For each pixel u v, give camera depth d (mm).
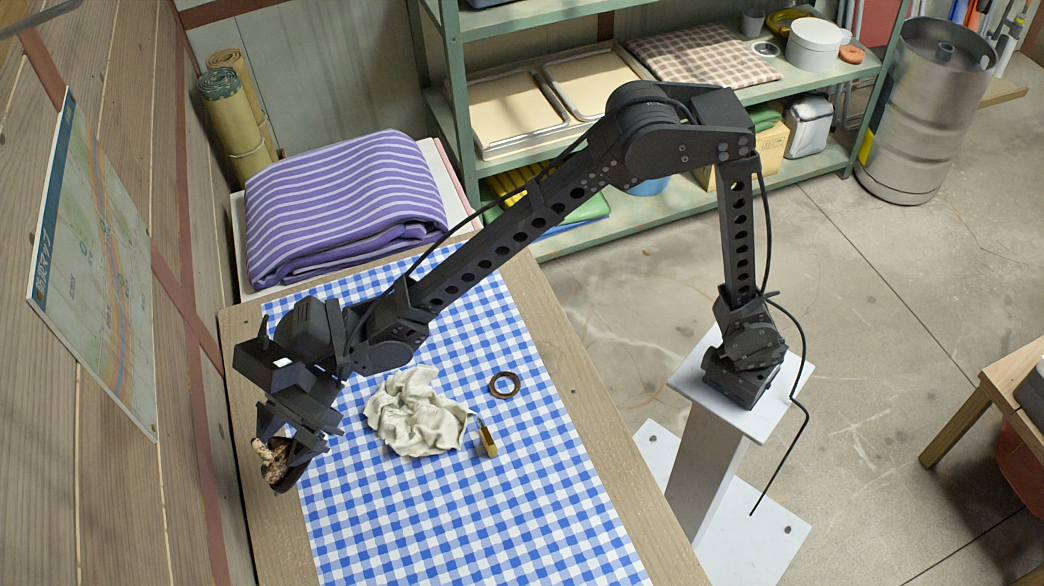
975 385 1946
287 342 812
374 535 949
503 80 2129
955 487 1743
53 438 510
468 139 1776
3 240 518
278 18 1813
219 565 793
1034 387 1335
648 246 2368
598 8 1628
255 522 966
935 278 2224
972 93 2030
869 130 2375
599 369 2059
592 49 2206
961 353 2024
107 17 1013
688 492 1343
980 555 1613
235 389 1116
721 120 663
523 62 2149
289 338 814
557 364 1125
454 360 1137
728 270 858
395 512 972
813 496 1765
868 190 2498
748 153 698
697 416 1147
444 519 963
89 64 870
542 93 2075
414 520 963
